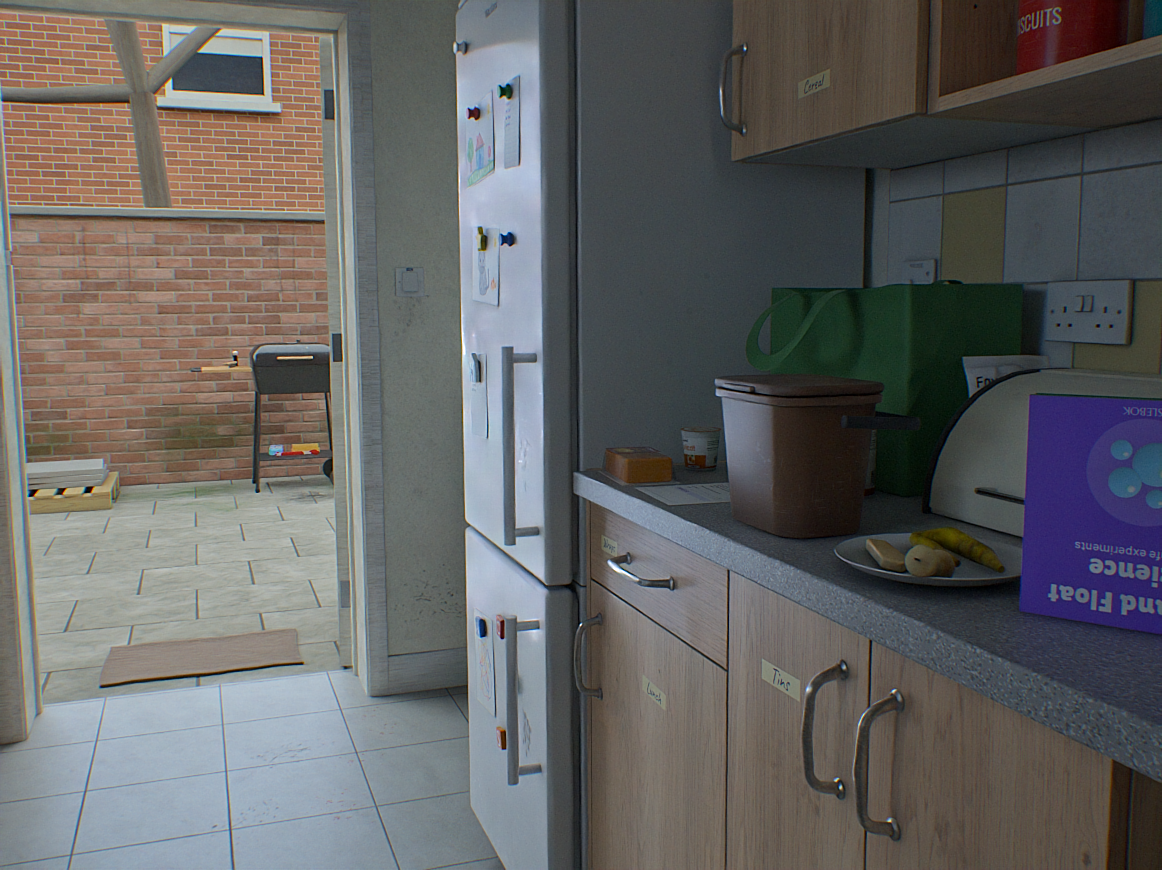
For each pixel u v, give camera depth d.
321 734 3.006
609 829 1.791
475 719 2.383
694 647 1.446
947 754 0.957
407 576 3.297
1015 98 1.260
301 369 6.879
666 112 1.822
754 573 1.215
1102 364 1.498
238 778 2.730
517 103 1.866
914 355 1.509
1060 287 1.548
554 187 1.771
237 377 7.313
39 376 6.907
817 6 1.555
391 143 3.138
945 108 1.334
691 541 1.368
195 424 7.258
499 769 2.203
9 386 2.969
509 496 1.841
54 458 6.988
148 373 7.123
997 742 0.895
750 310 1.917
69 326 6.935
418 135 3.161
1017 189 1.636
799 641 1.187
